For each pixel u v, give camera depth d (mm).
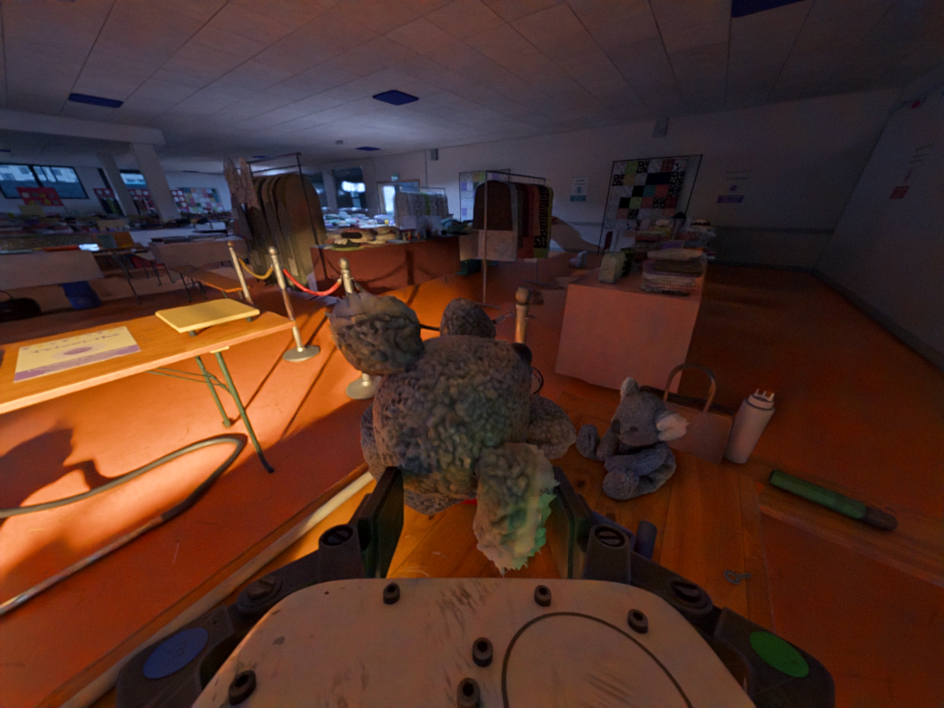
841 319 3618
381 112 5962
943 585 719
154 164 7294
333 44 3408
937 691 873
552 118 6452
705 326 3436
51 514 1386
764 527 1314
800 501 901
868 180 4907
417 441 134
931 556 760
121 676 67
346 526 104
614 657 56
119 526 1332
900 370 2524
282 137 8158
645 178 6801
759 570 469
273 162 13038
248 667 55
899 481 1526
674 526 533
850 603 1064
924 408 2061
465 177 9412
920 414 2003
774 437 1815
